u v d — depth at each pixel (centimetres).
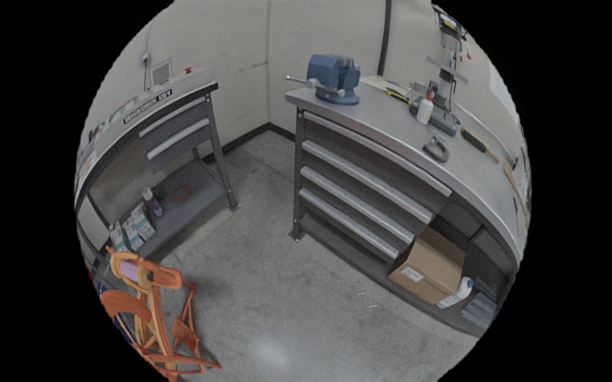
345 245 100.7
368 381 59.0
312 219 110.9
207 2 60.8
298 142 73.0
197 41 87.2
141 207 99.0
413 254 73.7
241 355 71.1
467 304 67.4
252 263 110.7
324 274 108.9
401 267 76.4
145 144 60.4
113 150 43.2
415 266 69.9
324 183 73.0
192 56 93.7
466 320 58.8
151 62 67.8
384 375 60.3
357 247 100.0
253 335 81.0
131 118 46.9
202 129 83.8
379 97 64.2
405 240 59.5
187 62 93.9
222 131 160.9
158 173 124.8
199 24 75.9
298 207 100.8
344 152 61.7
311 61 44.0
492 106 51.8
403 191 53.9
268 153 180.6
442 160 38.4
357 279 106.9
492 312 43.3
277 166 169.0
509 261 62.4
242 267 108.3
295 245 121.0
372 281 105.8
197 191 119.4
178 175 128.6
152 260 99.8
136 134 53.7
